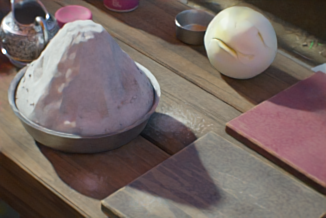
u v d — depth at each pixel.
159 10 1.535
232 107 1.316
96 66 1.169
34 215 1.245
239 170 1.176
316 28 2.945
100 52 1.172
